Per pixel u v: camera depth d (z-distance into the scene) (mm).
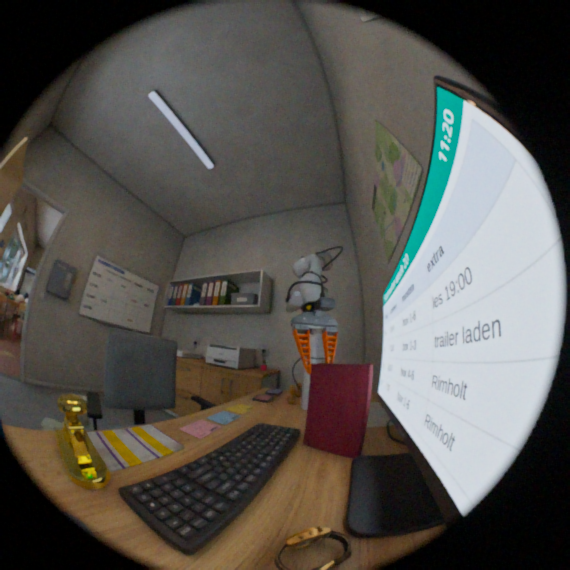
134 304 2201
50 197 825
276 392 882
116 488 76
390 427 344
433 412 97
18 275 1780
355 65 254
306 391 642
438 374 111
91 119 672
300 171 1801
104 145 1103
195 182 2009
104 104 592
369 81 267
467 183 54
